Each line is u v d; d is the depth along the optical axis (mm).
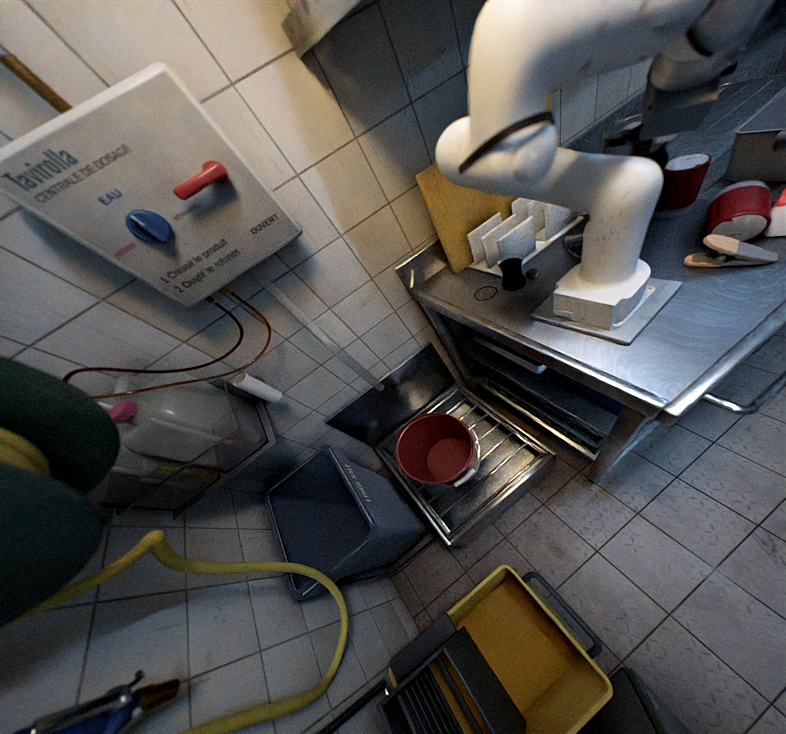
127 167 378
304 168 556
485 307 694
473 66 242
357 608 877
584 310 513
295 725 522
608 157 376
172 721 416
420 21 519
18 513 219
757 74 956
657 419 439
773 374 1092
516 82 231
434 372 1183
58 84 367
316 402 944
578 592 926
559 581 959
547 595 949
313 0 356
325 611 777
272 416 879
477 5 549
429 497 1185
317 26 384
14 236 419
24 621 389
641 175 343
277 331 724
